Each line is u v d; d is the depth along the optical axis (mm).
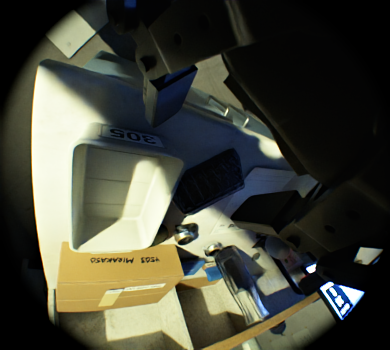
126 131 199
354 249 59
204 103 638
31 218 1258
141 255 355
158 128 228
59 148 199
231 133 273
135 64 748
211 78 1091
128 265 325
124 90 188
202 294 710
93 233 263
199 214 379
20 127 870
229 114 698
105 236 268
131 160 240
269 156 338
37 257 1545
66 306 297
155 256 370
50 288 379
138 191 279
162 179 249
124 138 180
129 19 52
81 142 147
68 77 160
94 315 491
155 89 69
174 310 494
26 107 826
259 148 315
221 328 622
